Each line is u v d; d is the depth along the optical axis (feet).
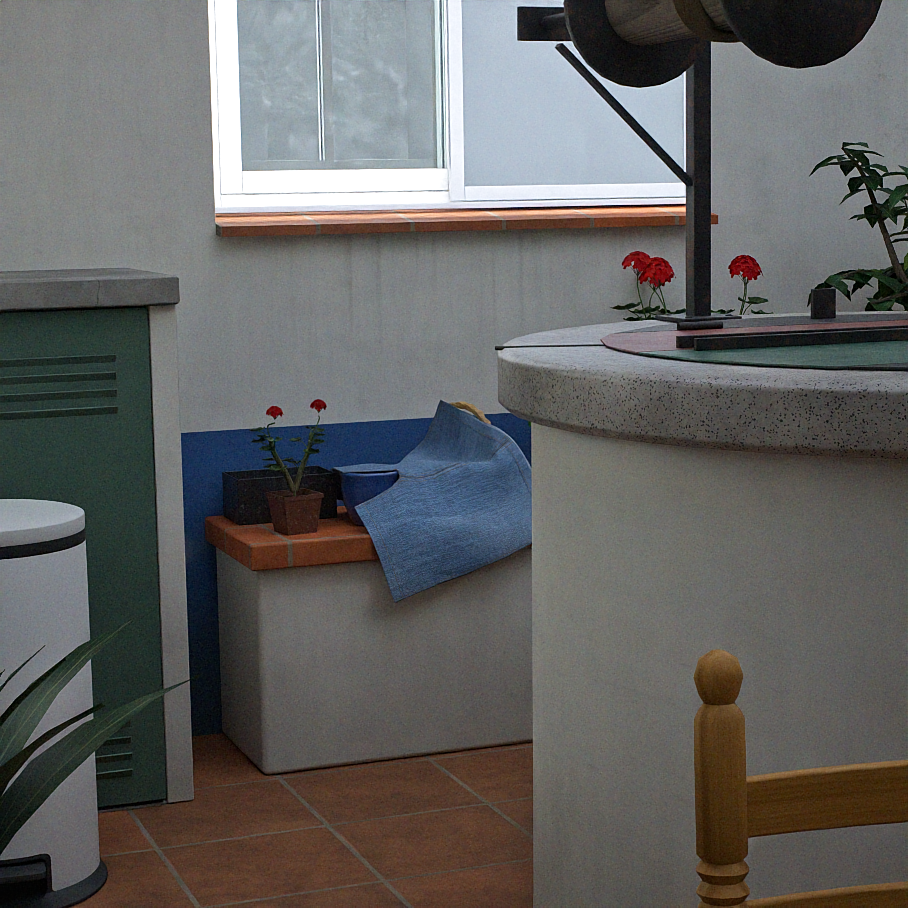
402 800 11.589
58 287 10.897
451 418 12.820
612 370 7.425
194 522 12.861
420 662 12.382
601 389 7.443
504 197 13.567
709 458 7.259
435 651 12.410
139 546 11.326
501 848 10.716
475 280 13.366
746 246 14.082
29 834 9.895
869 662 7.016
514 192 13.589
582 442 7.851
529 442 13.655
